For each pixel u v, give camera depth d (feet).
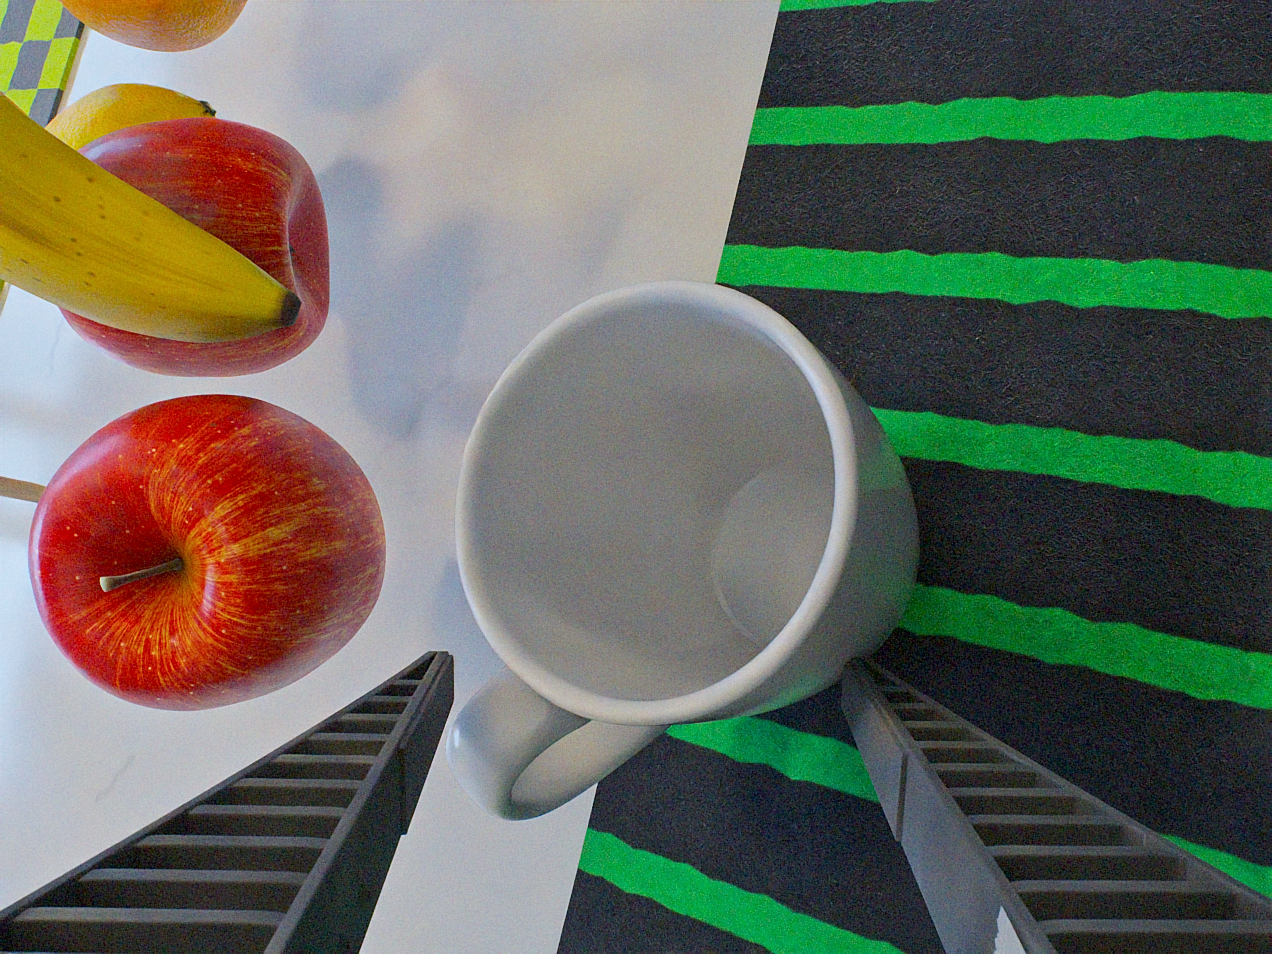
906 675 0.859
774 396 0.810
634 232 1.091
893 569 0.654
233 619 0.717
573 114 1.163
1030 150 0.893
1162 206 0.830
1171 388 0.801
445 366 1.176
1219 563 0.768
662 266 1.067
